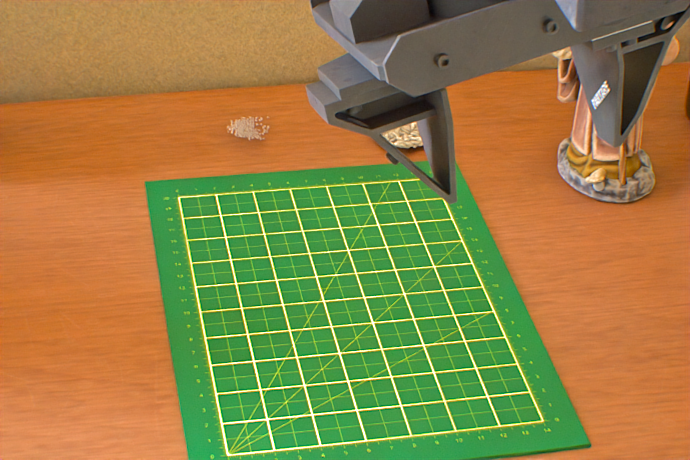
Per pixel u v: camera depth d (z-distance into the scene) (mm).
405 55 461
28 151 1046
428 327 895
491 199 1019
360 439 810
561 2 402
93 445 800
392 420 824
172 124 1084
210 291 915
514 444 811
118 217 982
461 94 1140
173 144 1061
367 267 943
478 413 832
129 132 1073
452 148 507
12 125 1075
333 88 500
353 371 858
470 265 949
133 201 998
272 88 1135
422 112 505
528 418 830
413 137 1063
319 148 1065
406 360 868
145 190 1010
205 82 1143
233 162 1044
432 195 1015
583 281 944
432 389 847
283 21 1127
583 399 849
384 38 487
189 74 1136
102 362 858
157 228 969
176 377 846
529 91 1149
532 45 472
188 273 929
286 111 1107
